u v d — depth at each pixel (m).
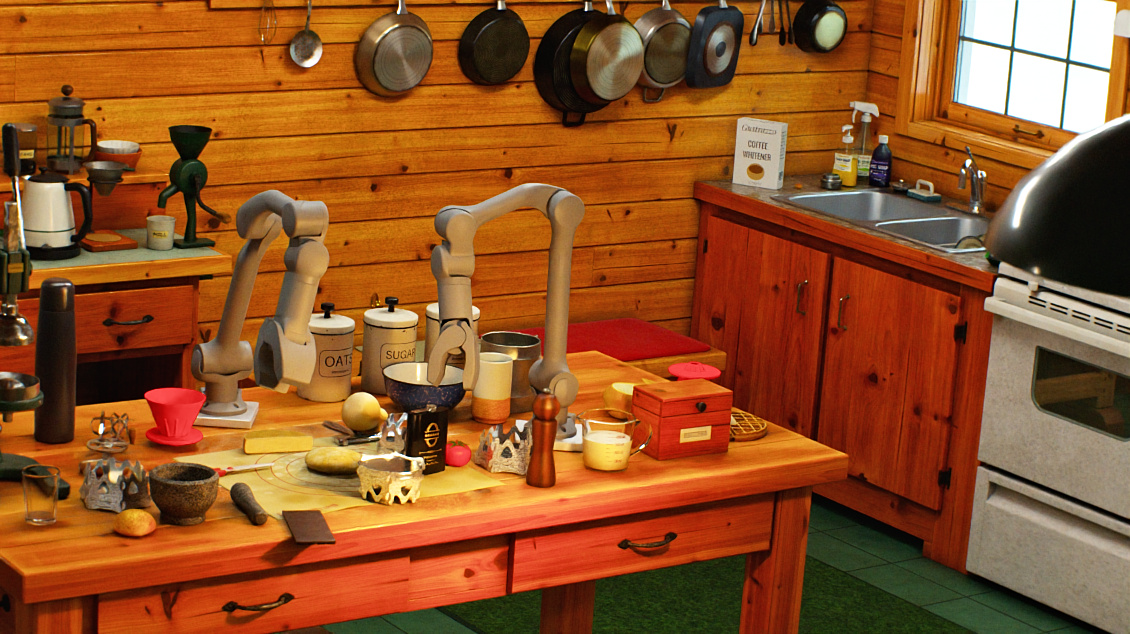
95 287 6.420
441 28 7.492
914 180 8.347
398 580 4.669
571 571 4.899
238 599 4.478
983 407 7.168
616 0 7.806
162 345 6.545
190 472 4.551
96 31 6.857
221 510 4.582
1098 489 6.825
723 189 8.061
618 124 7.943
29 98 6.787
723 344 8.123
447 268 4.944
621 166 7.986
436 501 4.725
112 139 6.959
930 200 8.083
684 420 5.086
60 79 6.827
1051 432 6.956
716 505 5.075
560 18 7.686
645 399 5.096
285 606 4.538
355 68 7.354
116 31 6.892
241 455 4.909
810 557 7.375
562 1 7.692
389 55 7.330
